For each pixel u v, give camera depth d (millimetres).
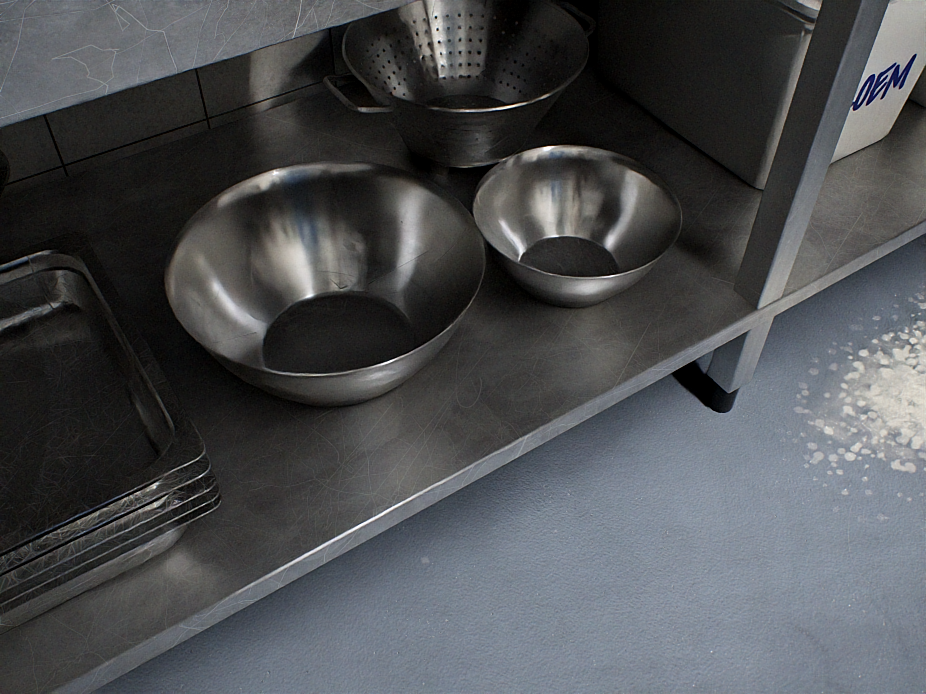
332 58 1331
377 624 983
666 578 1023
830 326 1291
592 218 1100
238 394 940
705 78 1159
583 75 1362
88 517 708
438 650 964
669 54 1196
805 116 864
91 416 827
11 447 803
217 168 1200
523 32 1235
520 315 1021
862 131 1198
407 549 1045
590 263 1078
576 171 1089
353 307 1026
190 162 1209
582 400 938
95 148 1211
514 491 1099
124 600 784
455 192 1170
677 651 965
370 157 1219
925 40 1124
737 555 1043
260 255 1001
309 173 995
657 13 1180
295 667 950
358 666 952
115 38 391
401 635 975
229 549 819
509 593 1009
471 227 926
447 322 943
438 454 891
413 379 956
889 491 1103
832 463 1131
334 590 1010
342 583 1016
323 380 801
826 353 1256
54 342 888
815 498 1096
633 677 946
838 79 819
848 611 997
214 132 1256
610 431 1162
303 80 1326
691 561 1037
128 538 736
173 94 1226
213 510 846
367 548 1046
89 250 885
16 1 360
